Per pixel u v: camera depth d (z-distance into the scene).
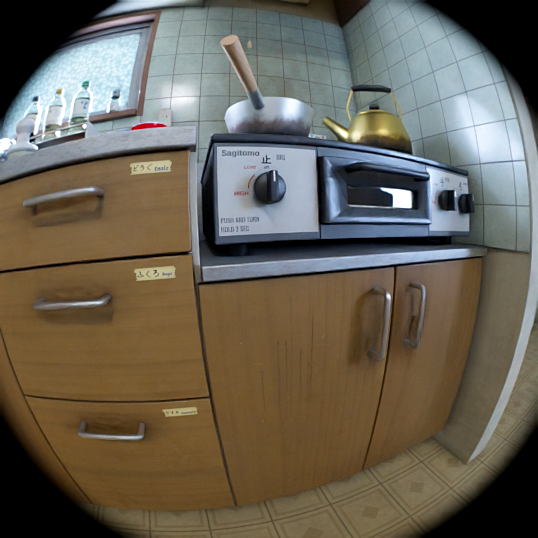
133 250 0.315
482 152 0.466
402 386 0.487
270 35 0.793
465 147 0.514
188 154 0.316
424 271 0.451
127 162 0.295
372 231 0.440
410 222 0.445
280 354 0.393
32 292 0.276
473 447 0.481
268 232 0.391
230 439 0.395
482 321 0.529
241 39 0.769
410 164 0.445
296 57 0.839
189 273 0.340
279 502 0.509
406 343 0.455
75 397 0.312
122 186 0.298
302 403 0.420
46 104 0.650
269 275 0.360
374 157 0.421
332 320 0.408
